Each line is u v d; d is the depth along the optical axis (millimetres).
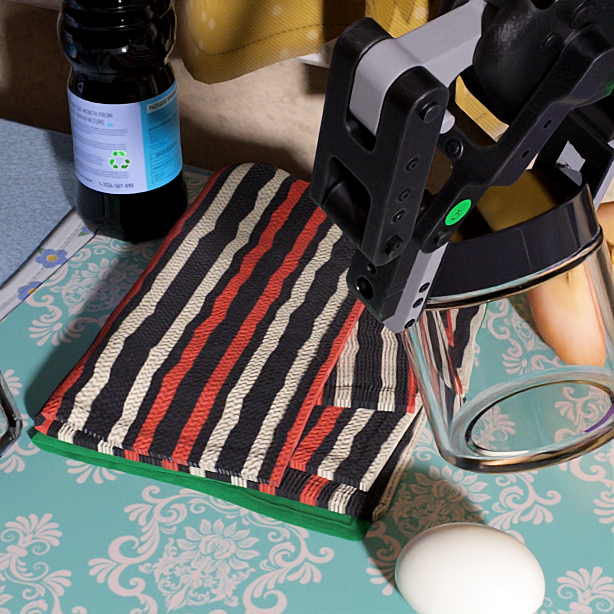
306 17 867
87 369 600
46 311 674
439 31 298
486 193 400
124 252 715
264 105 981
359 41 293
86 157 696
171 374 603
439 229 341
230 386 597
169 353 613
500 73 305
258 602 526
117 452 587
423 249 343
